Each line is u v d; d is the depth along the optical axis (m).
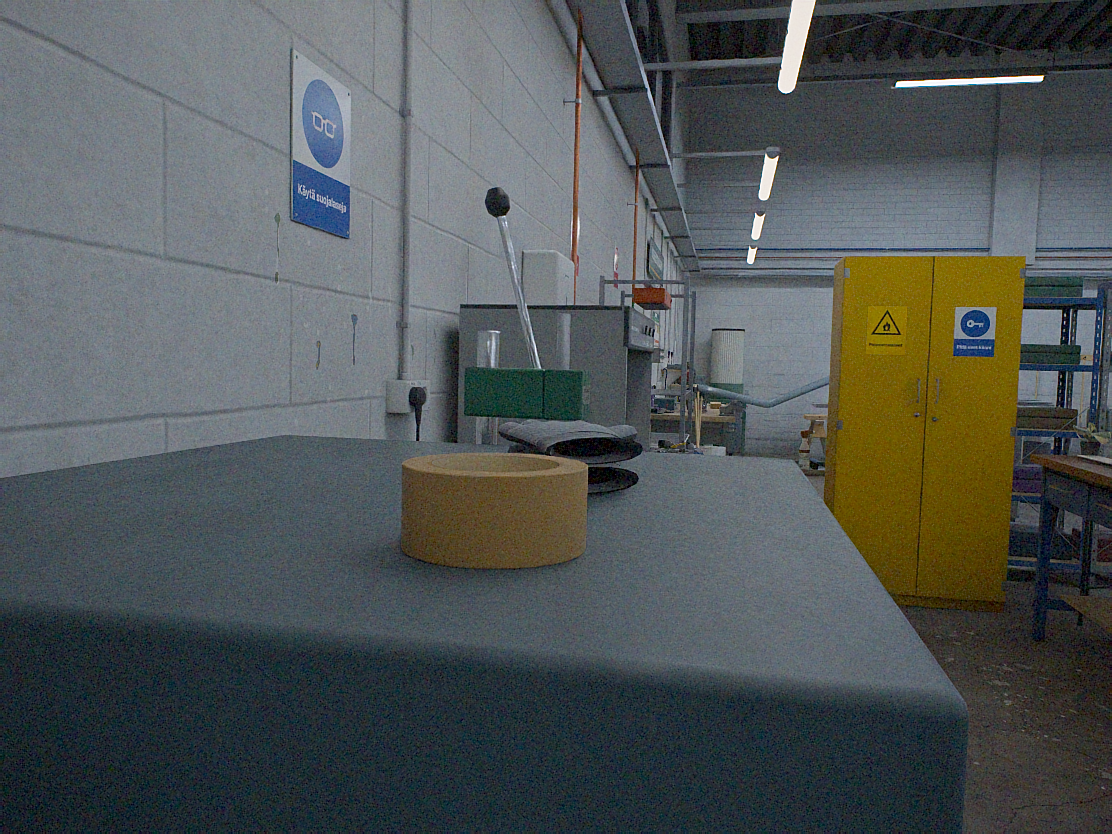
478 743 0.308
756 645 0.321
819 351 11.755
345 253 1.489
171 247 1.027
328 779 0.322
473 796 0.310
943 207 11.313
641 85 3.858
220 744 0.331
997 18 10.018
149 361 0.996
